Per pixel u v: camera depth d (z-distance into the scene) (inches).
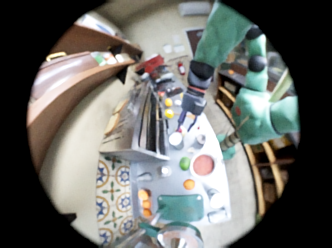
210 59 3.06
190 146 15.20
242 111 8.98
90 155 7.28
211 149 12.52
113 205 5.46
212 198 4.72
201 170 10.34
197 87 6.20
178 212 6.40
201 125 16.71
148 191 11.98
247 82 6.16
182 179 11.61
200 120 17.58
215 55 2.45
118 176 11.14
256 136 5.43
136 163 17.75
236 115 11.94
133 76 31.01
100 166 8.36
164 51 45.90
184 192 9.60
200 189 8.71
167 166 14.30
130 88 26.66
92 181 5.27
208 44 1.98
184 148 15.57
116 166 12.05
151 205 9.26
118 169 12.16
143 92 11.66
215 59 2.85
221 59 2.60
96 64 4.62
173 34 28.30
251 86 5.48
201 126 16.57
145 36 28.70
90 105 9.19
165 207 7.53
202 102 6.84
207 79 5.66
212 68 4.17
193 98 6.71
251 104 6.16
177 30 23.94
